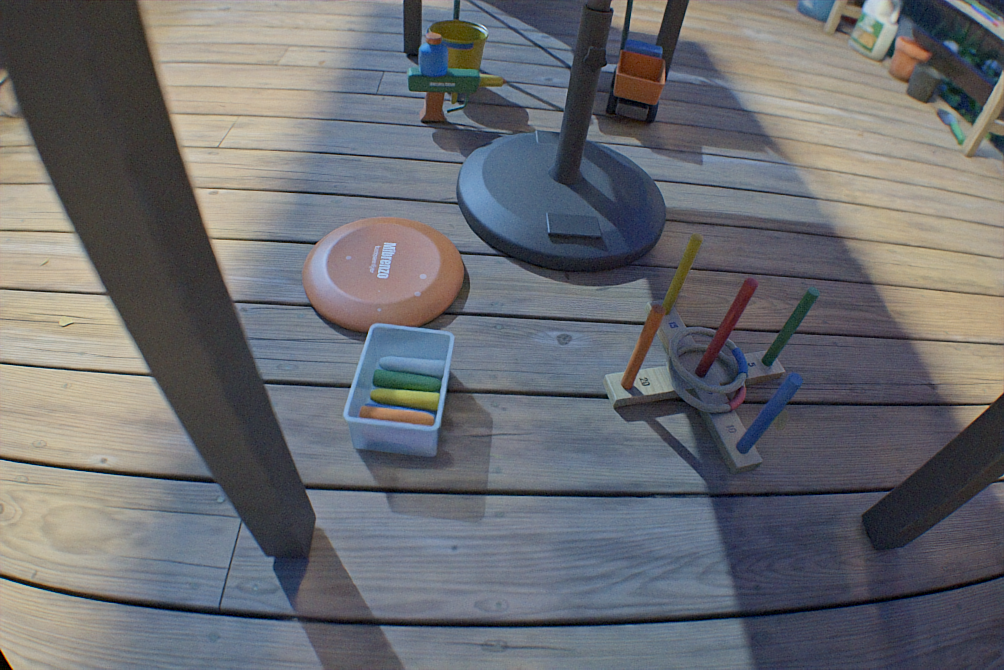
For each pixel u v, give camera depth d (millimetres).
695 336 853
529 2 1973
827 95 1722
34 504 542
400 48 1523
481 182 998
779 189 1218
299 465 629
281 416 671
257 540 509
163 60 1347
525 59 1565
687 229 1057
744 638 547
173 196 255
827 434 749
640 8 2107
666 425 731
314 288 797
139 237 242
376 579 552
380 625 542
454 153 1151
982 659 529
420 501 618
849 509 667
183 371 315
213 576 530
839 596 586
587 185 1015
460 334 800
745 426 744
